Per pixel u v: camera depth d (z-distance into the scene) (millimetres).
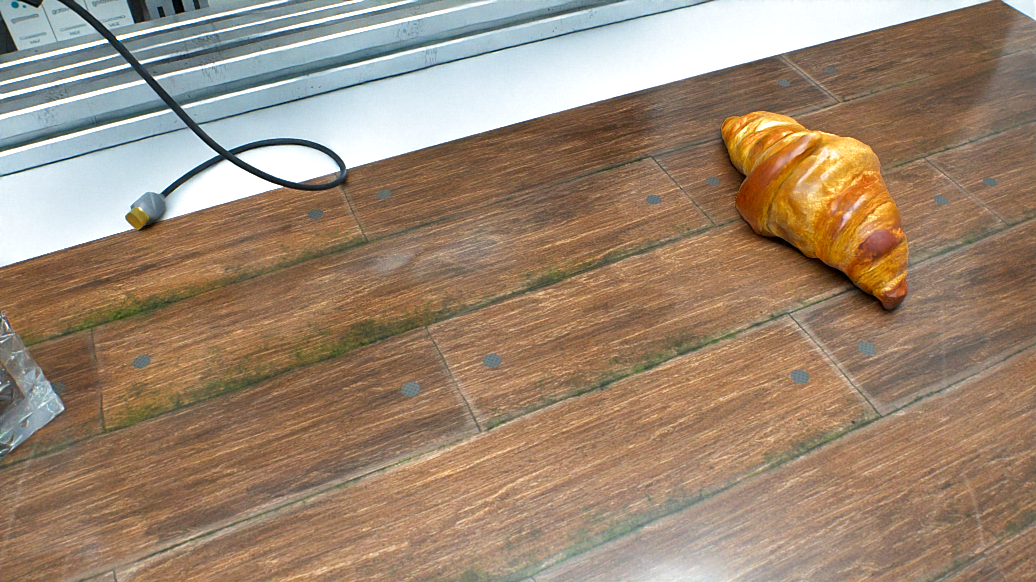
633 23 619
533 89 557
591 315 412
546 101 547
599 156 501
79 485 345
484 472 350
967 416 368
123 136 514
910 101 543
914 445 357
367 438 362
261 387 381
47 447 358
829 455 354
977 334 401
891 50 588
